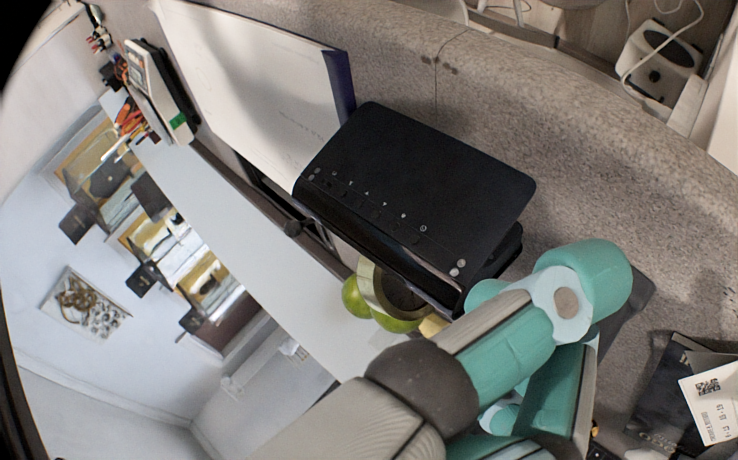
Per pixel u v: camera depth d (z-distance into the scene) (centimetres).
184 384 423.8
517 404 13.9
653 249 20.9
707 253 17.9
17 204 158.0
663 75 76.3
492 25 90.1
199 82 54.2
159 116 68.3
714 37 74.1
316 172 28.4
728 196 16.1
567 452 6.5
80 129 178.2
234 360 491.9
